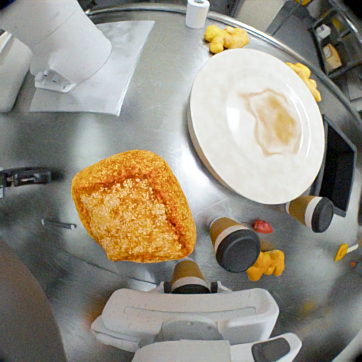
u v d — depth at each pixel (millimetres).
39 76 169
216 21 218
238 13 631
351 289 224
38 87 215
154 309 131
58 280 197
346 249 305
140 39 219
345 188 295
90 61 196
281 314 217
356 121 252
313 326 146
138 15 211
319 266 315
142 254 204
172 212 205
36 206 268
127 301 142
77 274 238
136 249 197
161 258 221
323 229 178
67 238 279
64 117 246
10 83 172
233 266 177
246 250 176
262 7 447
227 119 213
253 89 206
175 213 208
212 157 203
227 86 203
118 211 181
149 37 226
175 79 243
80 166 260
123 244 193
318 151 206
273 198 212
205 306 134
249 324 88
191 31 225
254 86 206
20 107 232
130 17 211
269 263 256
